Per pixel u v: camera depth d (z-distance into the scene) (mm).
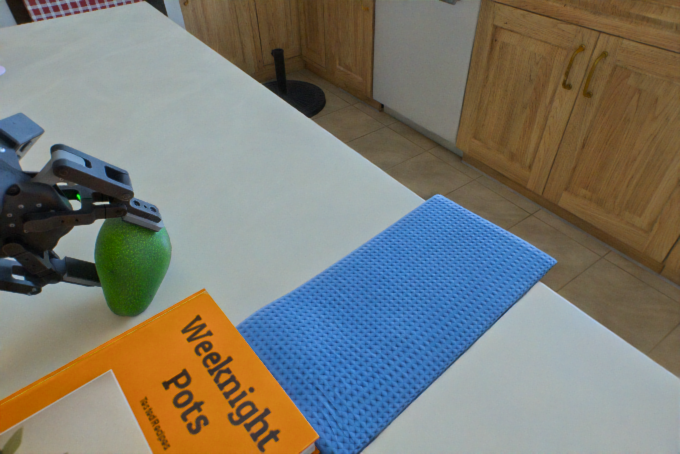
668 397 355
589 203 1659
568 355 383
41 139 659
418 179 2093
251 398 332
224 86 775
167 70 827
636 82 1374
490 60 1757
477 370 374
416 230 492
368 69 2374
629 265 1676
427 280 442
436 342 391
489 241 476
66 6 1941
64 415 328
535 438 334
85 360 361
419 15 1954
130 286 398
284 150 625
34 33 975
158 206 542
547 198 1795
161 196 556
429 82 2066
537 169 1777
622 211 1573
